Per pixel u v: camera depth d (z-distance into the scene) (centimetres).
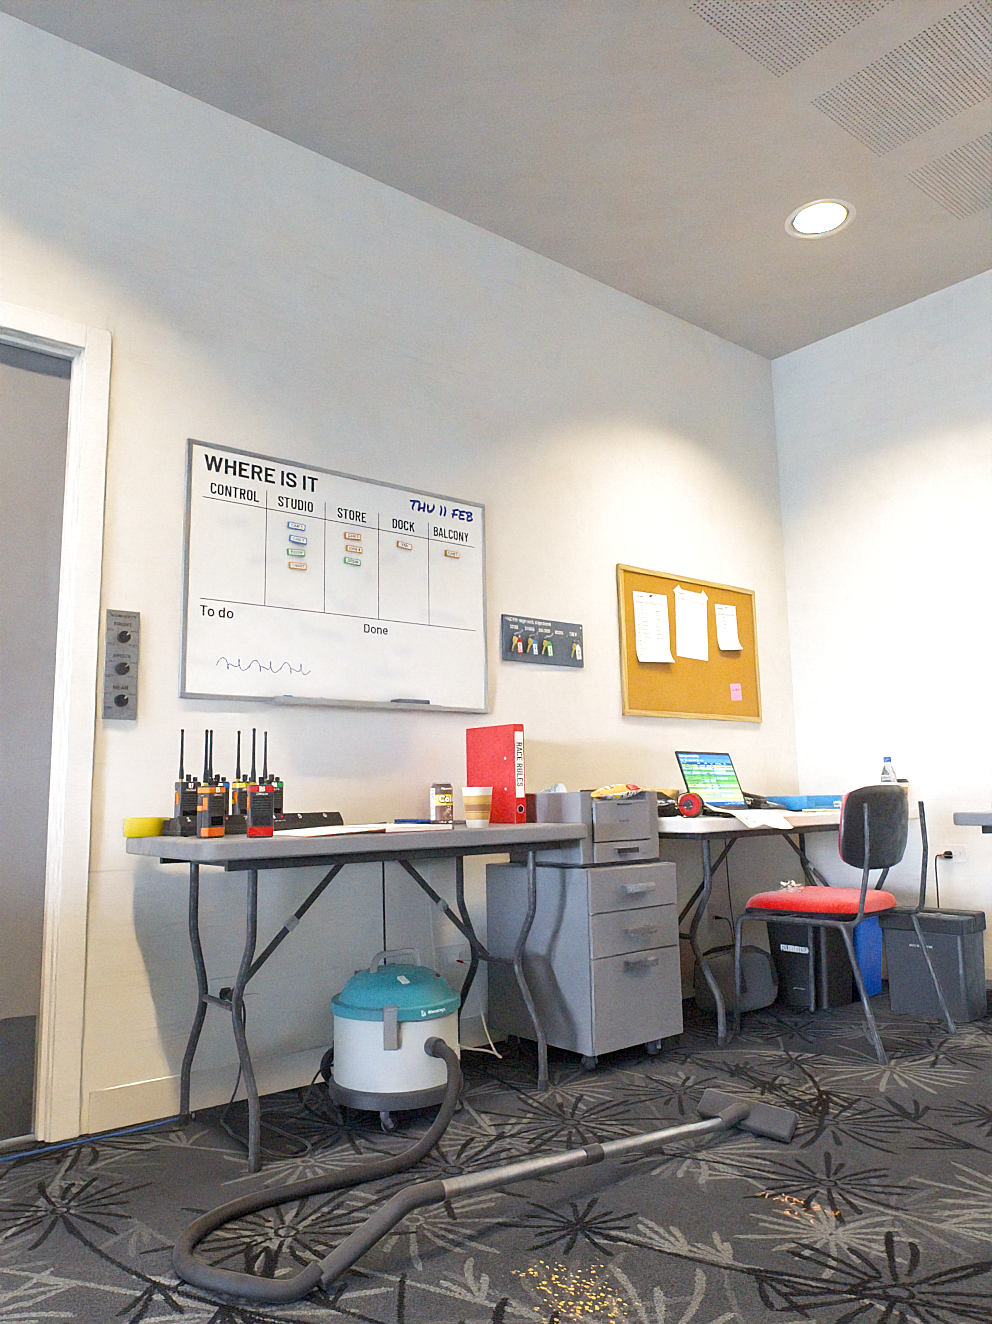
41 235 262.0
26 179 261.2
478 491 351.8
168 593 272.5
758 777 438.1
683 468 431.5
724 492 449.1
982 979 345.3
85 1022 244.1
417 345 342.1
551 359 385.5
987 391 402.7
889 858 318.1
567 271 398.4
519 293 378.6
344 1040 245.1
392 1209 170.0
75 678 251.9
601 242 381.3
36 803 248.4
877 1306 152.7
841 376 457.3
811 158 332.0
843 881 436.0
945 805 402.8
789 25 273.3
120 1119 245.3
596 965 285.0
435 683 326.7
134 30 270.3
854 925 300.9
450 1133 236.9
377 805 307.6
